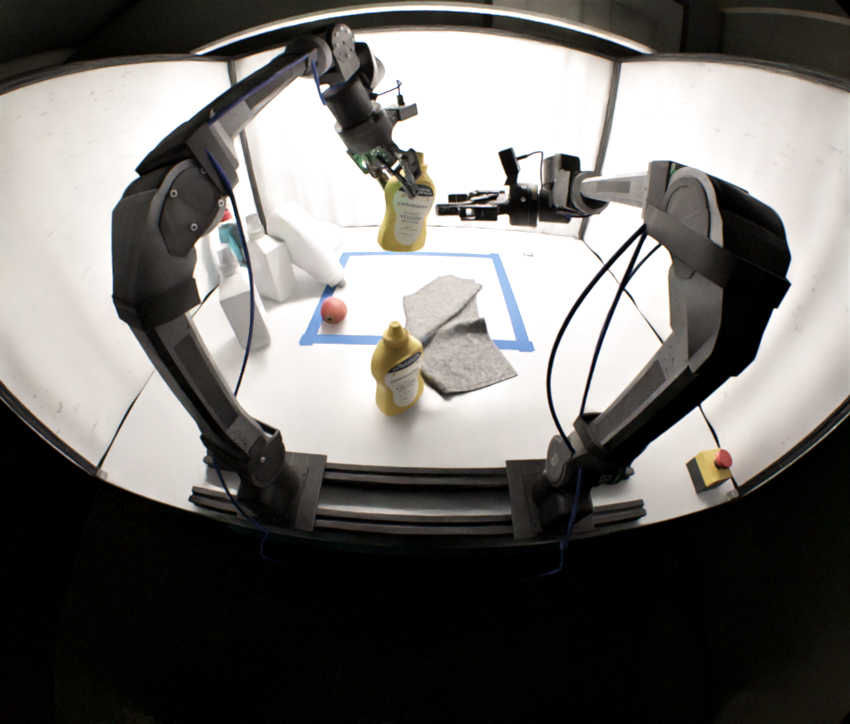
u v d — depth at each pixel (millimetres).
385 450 510
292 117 837
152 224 137
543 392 593
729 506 782
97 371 455
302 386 606
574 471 296
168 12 424
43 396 309
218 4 479
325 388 603
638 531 653
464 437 527
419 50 674
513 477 436
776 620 338
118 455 462
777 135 213
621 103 679
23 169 172
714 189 100
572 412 558
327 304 697
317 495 416
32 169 193
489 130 884
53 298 324
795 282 275
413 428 541
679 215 132
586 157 904
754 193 326
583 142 865
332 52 218
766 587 457
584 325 743
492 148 934
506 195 464
